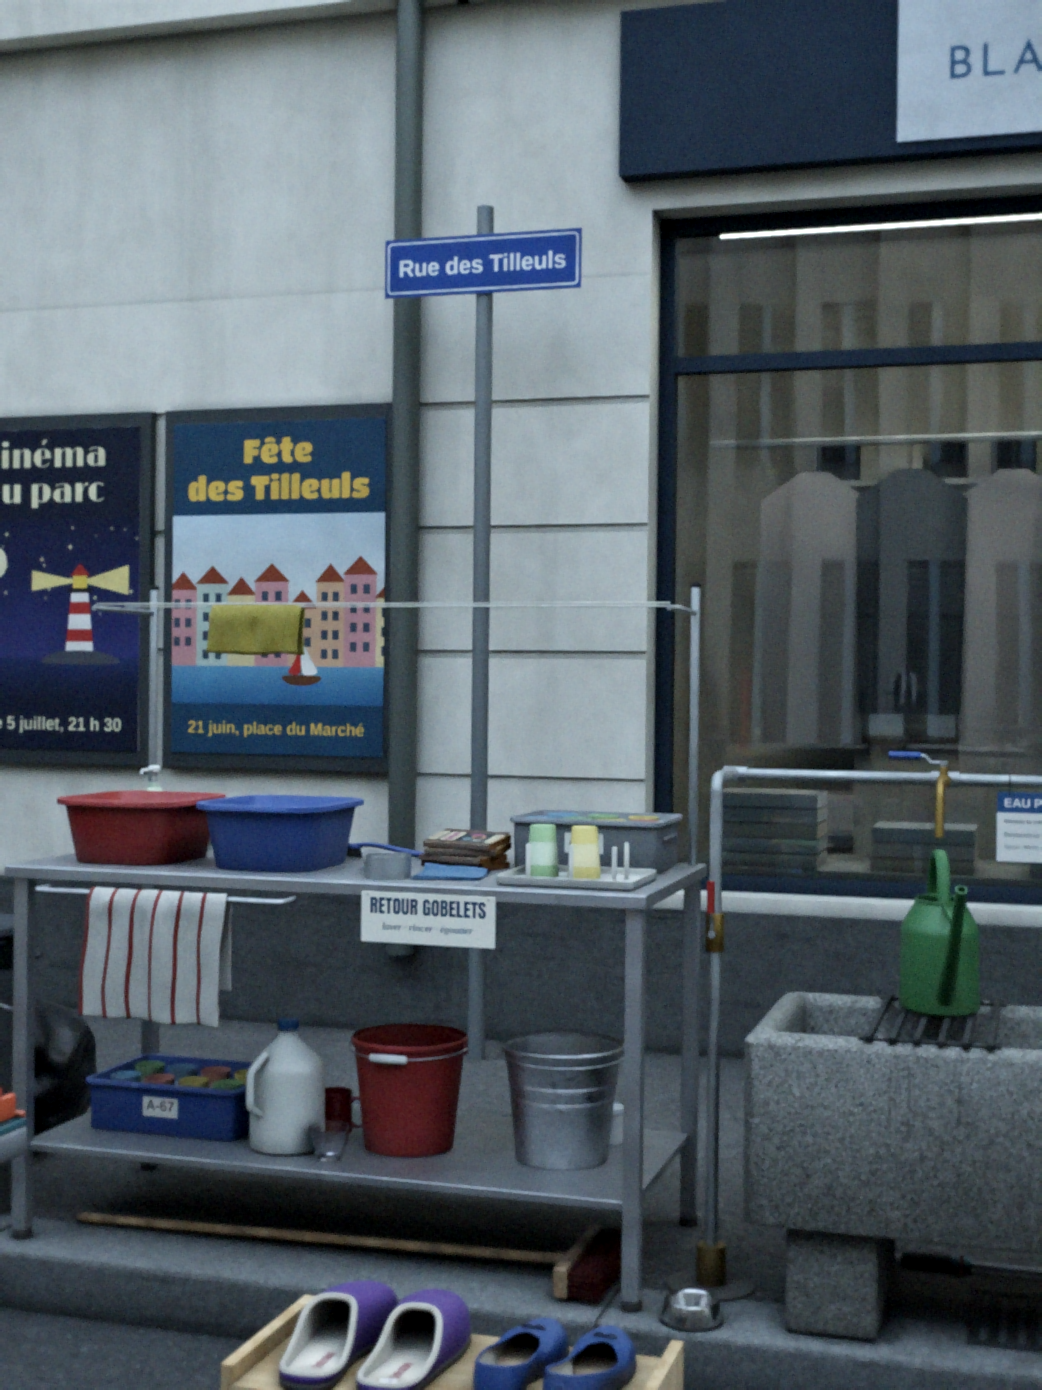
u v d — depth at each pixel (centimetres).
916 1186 335.6
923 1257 385.9
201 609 656.8
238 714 652.5
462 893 365.4
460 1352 211.2
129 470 665.4
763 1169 344.2
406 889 369.0
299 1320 211.0
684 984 413.9
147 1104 408.5
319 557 642.6
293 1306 222.1
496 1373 194.3
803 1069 341.8
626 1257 357.7
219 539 654.4
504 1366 194.5
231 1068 432.6
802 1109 341.9
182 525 658.9
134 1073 422.1
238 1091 402.1
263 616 429.1
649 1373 207.8
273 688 648.3
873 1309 342.1
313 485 643.2
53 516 675.1
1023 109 565.2
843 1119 339.6
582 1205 362.2
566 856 397.3
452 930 365.6
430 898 367.0
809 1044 341.9
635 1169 357.1
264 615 429.1
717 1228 373.1
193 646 657.8
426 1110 390.7
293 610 427.6
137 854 398.3
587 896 357.5
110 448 667.7
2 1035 415.9
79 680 672.1
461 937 365.0
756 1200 344.6
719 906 371.9
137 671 664.7
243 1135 407.6
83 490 671.2
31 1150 400.5
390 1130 390.8
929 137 573.9
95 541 669.8
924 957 359.5
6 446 681.0
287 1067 391.4
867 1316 342.3
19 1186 399.3
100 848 400.8
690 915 413.4
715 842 371.7
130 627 665.5
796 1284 346.4
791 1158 342.5
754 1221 344.8
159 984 376.2
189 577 658.2
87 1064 482.0
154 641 455.5
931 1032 379.5
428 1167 383.4
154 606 439.5
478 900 363.9
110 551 667.9
